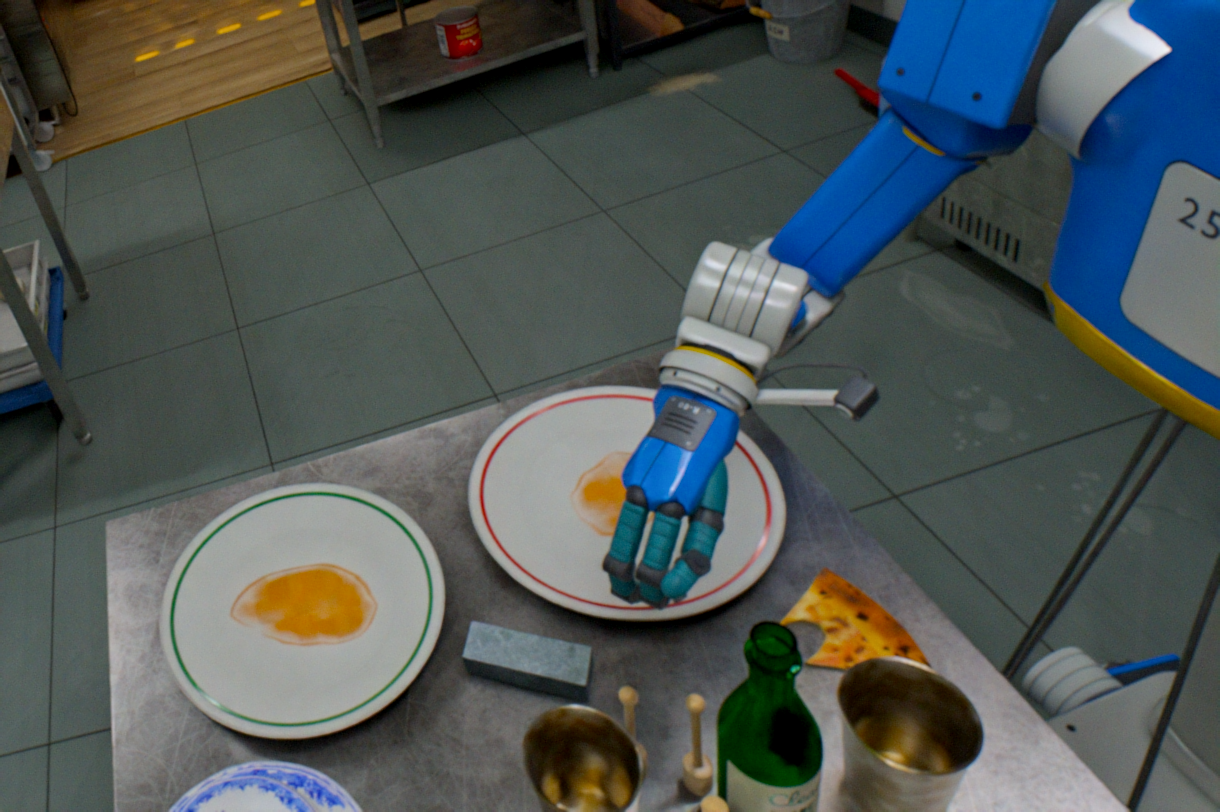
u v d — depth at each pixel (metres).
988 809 0.566
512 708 0.731
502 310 2.411
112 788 1.637
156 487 2.268
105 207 3.653
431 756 0.719
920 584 1.474
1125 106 0.608
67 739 1.753
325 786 0.714
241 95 4.168
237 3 5.318
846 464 1.706
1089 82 0.610
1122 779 0.924
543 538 0.851
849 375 1.873
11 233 3.721
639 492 0.597
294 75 4.172
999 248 1.851
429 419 2.173
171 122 4.153
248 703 0.797
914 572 1.494
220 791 0.687
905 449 1.688
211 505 1.029
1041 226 1.727
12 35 4.294
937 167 0.747
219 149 3.771
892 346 1.896
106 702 1.796
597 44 3.223
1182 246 0.583
